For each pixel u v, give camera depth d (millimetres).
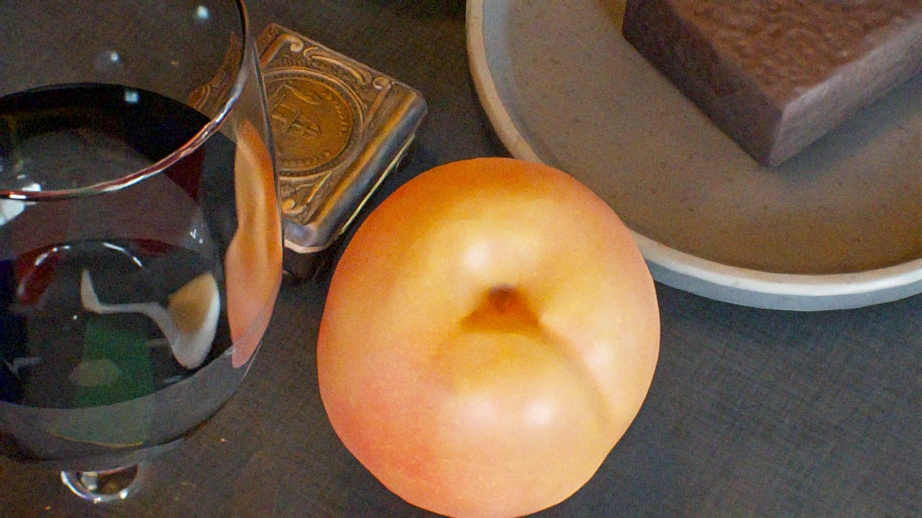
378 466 516
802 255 588
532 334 498
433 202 508
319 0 642
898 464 567
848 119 616
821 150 609
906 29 600
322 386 524
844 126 614
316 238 566
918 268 579
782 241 590
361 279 510
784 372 581
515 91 612
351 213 575
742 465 564
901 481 565
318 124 585
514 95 611
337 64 597
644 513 554
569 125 607
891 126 615
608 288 504
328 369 517
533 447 499
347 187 573
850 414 575
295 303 582
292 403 564
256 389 566
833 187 602
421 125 604
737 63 589
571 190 515
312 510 547
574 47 623
